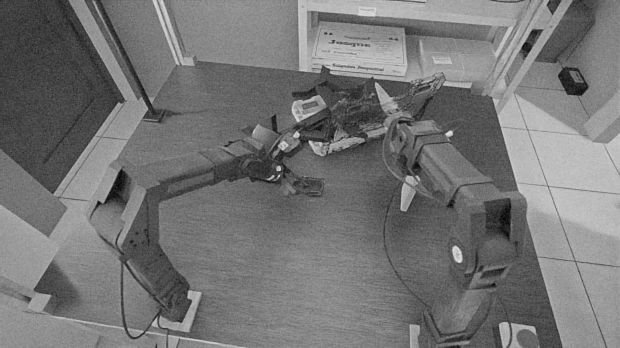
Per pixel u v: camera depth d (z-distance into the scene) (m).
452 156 0.551
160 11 1.174
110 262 0.853
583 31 2.422
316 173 1.033
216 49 1.904
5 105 1.492
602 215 1.778
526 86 2.418
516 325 0.727
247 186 1.000
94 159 1.955
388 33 1.531
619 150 2.059
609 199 1.840
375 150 1.094
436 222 0.937
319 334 0.759
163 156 1.065
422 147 0.590
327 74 1.242
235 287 0.820
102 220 0.477
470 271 0.473
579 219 1.761
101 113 2.089
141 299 0.800
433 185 0.773
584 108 2.285
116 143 2.032
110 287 0.815
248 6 1.675
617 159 2.015
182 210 0.948
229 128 1.143
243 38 1.825
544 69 2.544
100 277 0.830
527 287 0.831
